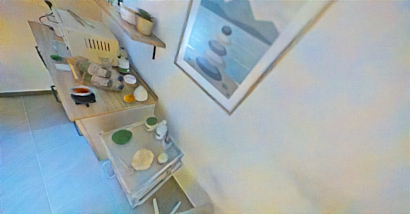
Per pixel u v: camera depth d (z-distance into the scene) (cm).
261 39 35.3
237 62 42.2
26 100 113.5
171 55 66.1
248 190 60.2
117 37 107.4
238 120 50.8
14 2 80.2
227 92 48.9
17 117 101.3
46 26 93.6
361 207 33.3
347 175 33.0
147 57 83.9
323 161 35.6
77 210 81.7
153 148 71.1
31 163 86.7
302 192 42.7
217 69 48.5
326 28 27.2
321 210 40.4
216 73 49.4
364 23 23.8
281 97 37.5
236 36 39.6
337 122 31.0
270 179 49.7
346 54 26.5
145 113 96.4
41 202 76.9
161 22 62.9
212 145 67.6
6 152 84.7
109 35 86.3
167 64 71.2
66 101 59.2
